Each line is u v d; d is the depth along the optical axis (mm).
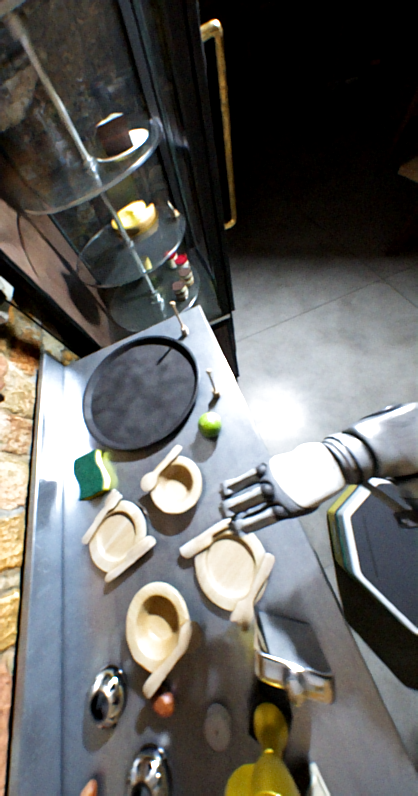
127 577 407
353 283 1624
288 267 1860
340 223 1913
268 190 2407
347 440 243
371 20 3658
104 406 582
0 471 455
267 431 1347
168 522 427
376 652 879
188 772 293
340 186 2117
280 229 2088
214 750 285
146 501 455
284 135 2821
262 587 342
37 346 695
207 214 635
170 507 408
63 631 398
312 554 351
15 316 674
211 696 316
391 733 264
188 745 303
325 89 2291
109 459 518
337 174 2205
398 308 1452
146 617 366
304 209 2116
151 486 428
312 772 262
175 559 398
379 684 845
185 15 381
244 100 3674
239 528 226
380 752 261
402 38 3080
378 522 840
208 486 435
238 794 197
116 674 346
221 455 453
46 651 363
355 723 274
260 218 2239
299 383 1418
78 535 463
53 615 393
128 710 333
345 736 272
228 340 1126
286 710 278
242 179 2502
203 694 319
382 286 1551
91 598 408
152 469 480
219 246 730
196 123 483
